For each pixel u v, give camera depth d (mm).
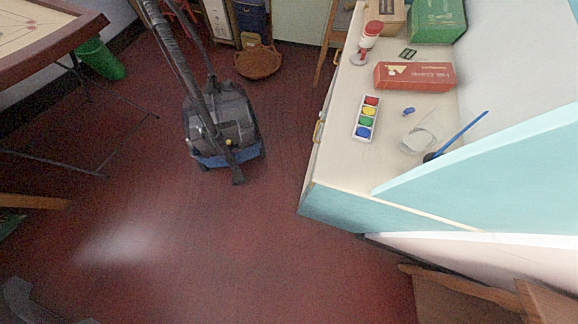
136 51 1758
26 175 1204
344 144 493
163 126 1354
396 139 496
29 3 911
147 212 1069
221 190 1112
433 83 535
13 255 1015
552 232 320
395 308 855
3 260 1009
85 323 860
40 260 996
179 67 496
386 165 462
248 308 859
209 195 1100
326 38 1142
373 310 851
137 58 1713
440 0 683
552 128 172
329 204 615
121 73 1569
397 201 403
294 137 1277
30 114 1383
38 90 1387
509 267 511
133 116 1403
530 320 485
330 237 977
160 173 1179
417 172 292
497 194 272
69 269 969
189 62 1686
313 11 1433
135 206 1088
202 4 1504
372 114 521
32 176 1200
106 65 1473
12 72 712
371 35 618
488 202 296
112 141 1303
